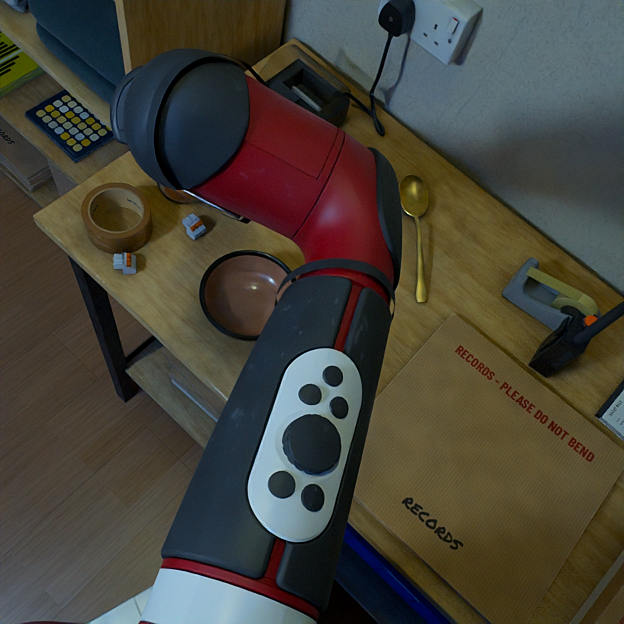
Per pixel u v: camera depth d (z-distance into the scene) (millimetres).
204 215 1069
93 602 1618
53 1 1160
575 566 921
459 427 965
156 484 1752
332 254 424
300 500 337
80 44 1147
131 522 1705
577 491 952
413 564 889
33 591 1610
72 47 1160
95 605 1616
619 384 1050
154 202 1065
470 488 930
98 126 1635
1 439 1744
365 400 385
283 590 325
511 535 911
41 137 1607
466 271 1099
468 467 942
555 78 973
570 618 891
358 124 1197
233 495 335
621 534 950
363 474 915
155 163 419
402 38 1116
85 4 1162
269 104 430
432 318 1052
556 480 954
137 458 1773
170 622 313
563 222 1134
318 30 1239
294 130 431
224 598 312
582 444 983
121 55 1132
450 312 1061
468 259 1109
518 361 1042
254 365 388
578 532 927
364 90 1256
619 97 927
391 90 1208
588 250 1137
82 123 1631
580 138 1008
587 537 940
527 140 1075
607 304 1112
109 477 1743
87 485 1727
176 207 1067
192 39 1081
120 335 1911
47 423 1778
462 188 1171
